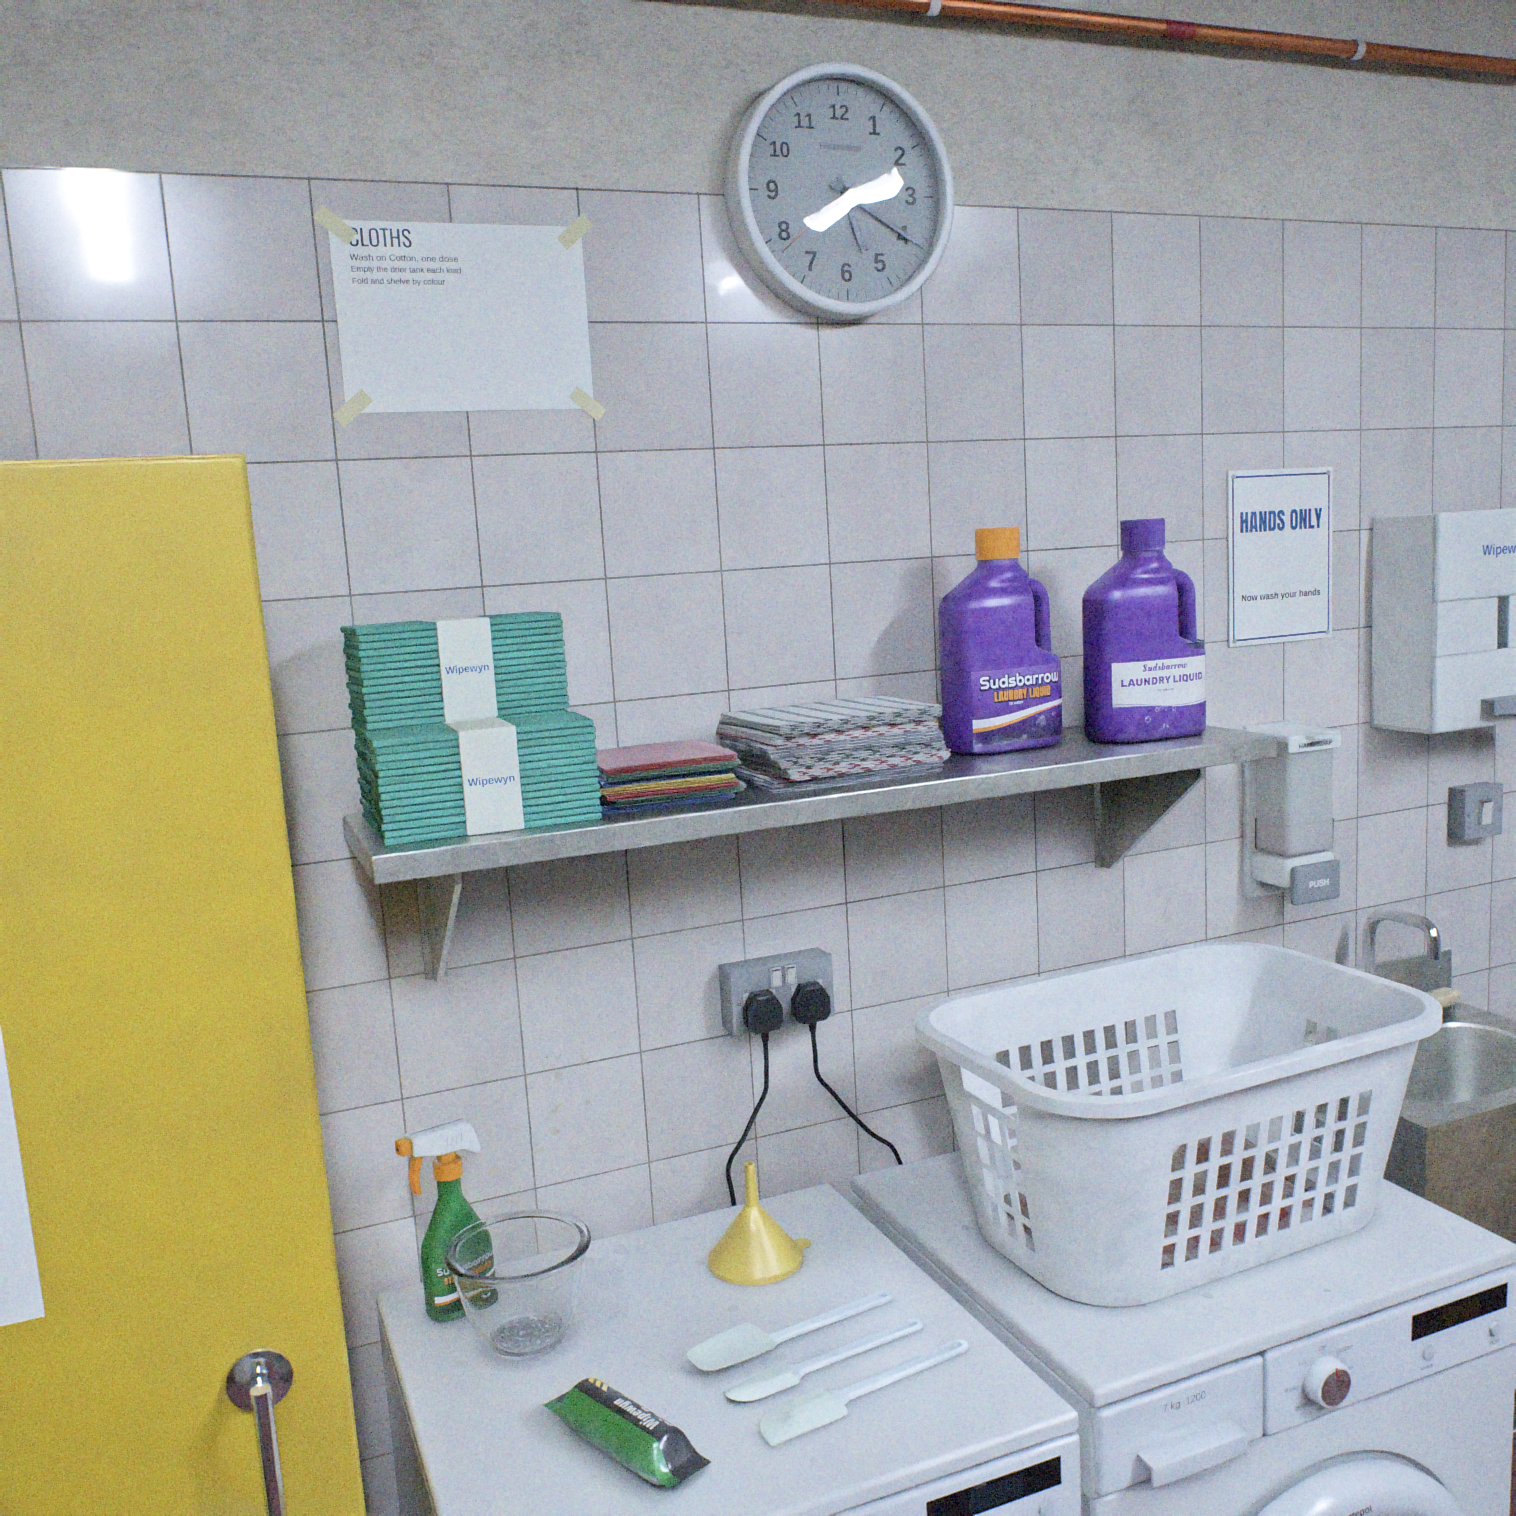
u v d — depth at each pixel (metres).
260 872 1.147
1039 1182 1.530
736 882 1.826
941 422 1.858
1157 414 1.989
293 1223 1.193
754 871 1.834
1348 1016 1.776
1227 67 1.963
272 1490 1.165
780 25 1.707
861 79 1.716
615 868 1.759
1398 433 2.166
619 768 1.526
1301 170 2.034
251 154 1.500
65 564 1.064
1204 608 2.063
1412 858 2.288
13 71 1.406
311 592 1.579
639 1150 1.819
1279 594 2.108
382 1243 1.703
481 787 1.452
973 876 1.965
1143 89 1.915
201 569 1.102
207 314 1.503
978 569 1.790
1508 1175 1.938
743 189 1.668
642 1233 1.766
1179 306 1.981
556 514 1.676
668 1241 1.742
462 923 1.693
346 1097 1.664
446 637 1.521
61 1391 1.136
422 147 1.566
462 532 1.636
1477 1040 2.223
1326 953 2.240
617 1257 1.709
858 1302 1.562
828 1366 1.457
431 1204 1.721
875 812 1.596
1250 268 2.020
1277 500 2.085
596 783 1.497
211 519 1.100
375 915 1.651
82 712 1.082
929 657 1.895
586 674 1.714
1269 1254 1.603
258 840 1.144
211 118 1.481
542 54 1.604
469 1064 1.718
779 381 1.764
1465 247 2.173
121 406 1.482
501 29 1.583
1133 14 1.895
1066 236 1.897
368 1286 1.703
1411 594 2.113
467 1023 1.710
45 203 1.432
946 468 1.870
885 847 1.905
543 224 1.628
